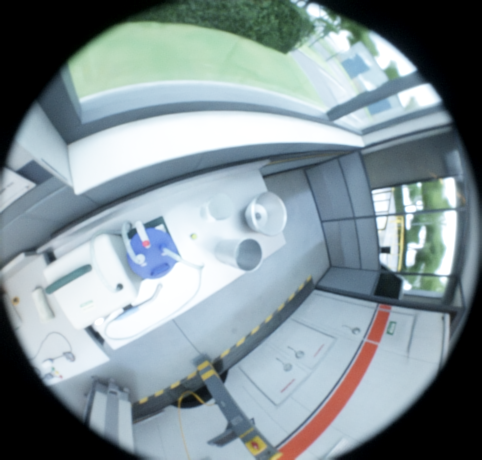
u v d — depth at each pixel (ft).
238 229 2.126
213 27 5.129
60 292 0.637
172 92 0.776
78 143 0.576
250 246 1.784
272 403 3.073
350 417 1.650
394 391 1.531
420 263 41.064
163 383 3.638
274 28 5.865
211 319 4.761
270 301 6.090
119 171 0.747
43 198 0.458
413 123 2.143
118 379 2.871
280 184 6.567
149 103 0.705
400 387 1.501
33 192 0.352
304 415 2.334
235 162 1.870
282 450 1.477
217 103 0.991
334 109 1.868
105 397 1.868
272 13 4.183
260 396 3.463
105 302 0.829
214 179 1.902
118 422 1.380
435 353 1.418
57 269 0.643
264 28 5.743
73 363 0.850
